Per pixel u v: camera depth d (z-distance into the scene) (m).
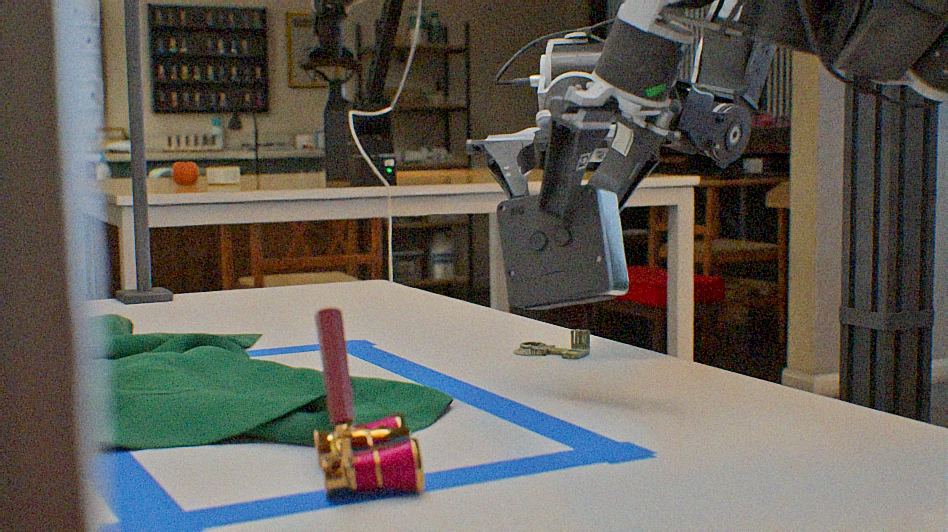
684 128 1.153
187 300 1.508
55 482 0.138
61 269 0.137
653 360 1.066
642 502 0.656
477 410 0.881
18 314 0.135
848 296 1.159
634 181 0.969
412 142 7.146
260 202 2.544
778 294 5.458
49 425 0.138
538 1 7.433
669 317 3.063
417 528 0.618
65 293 0.137
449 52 7.098
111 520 0.638
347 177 2.988
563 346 1.143
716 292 5.107
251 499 0.671
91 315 0.140
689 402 0.898
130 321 1.216
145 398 0.860
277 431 0.789
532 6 7.418
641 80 0.832
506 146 0.990
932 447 0.761
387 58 2.586
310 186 2.721
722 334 5.734
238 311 1.405
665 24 0.836
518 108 7.439
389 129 2.680
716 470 0.716
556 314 6.447
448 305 1.431
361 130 2.676
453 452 0.765
